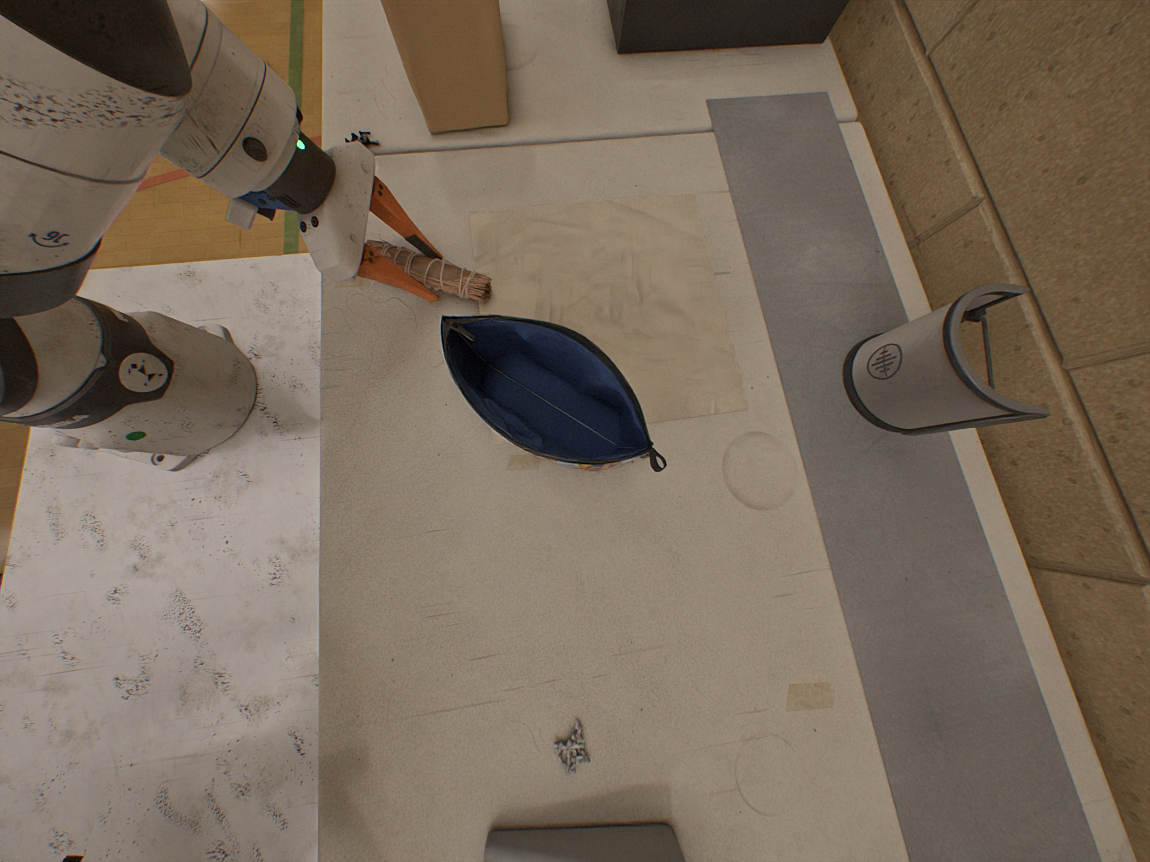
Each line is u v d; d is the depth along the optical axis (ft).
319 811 0.998
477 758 1.037
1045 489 1.328
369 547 1.143
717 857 1.013
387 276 1.076
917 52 1.570
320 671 1.068
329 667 1.069
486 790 1.022
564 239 1.408
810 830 1.037
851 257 1.448
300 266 1.541
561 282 1.368
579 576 1.153
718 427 1.278
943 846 1.039
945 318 1.006
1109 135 1.092
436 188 1.434
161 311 1.471
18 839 1.099
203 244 3.964
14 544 1.268
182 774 1.151
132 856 1.103
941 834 1.045
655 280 1.388
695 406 1.287
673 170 1.505
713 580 1.169
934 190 1.562
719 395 1.300
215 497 1.331
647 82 1.599
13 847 1.095
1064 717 1.130
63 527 1.287
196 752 1.165
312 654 1.238
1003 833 1.053
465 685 1.075
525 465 1.220
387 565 1.135
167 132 0.498
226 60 0.633
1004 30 1.289
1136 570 1.143
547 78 1.578
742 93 1.610
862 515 1.231
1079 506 1.248
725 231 1.453
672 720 1.080
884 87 1.715
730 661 1.121
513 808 1.016
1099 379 1.170
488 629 1.109
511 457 1.223
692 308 1.369
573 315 1.342
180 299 1.486
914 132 1.612
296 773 1.165
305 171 0.820
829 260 1.440
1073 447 1.245
